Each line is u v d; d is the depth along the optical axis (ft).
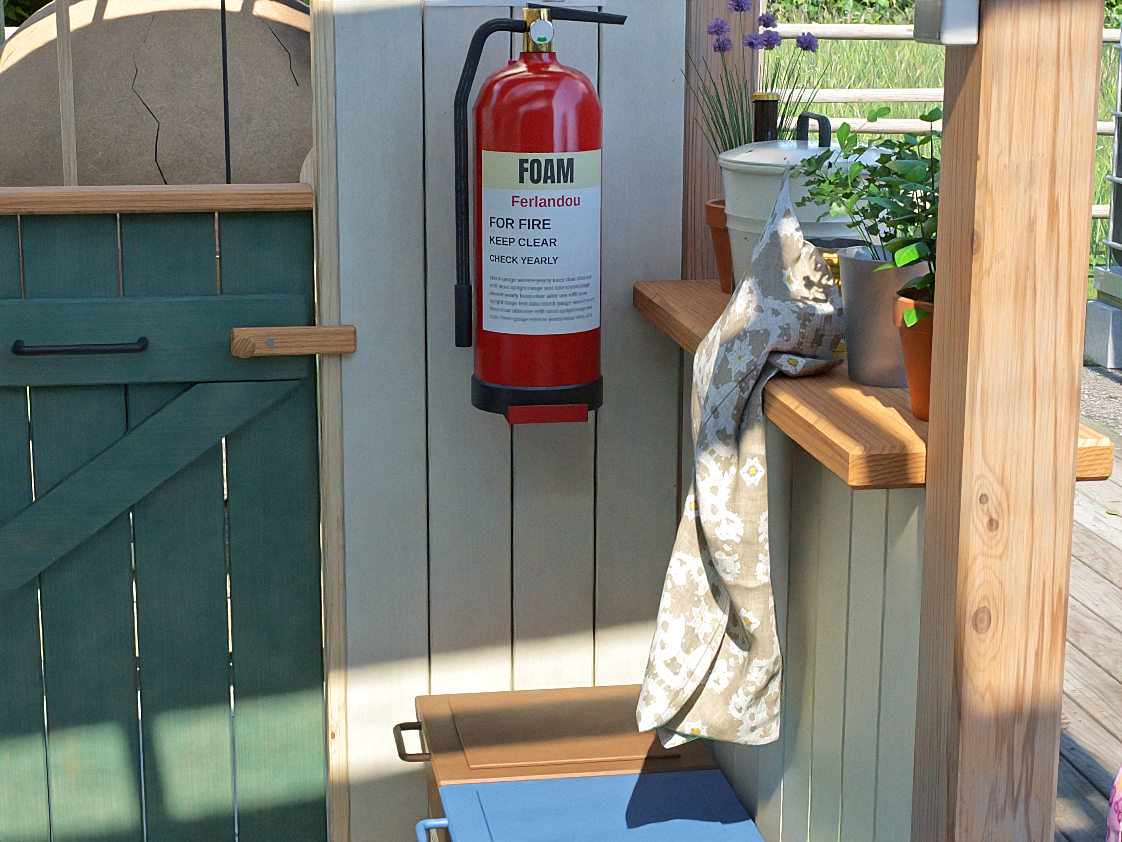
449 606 8.231
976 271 4.931
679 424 8.236
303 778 8.380
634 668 8.416
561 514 8.223
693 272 8.093
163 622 8.145
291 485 8.107
